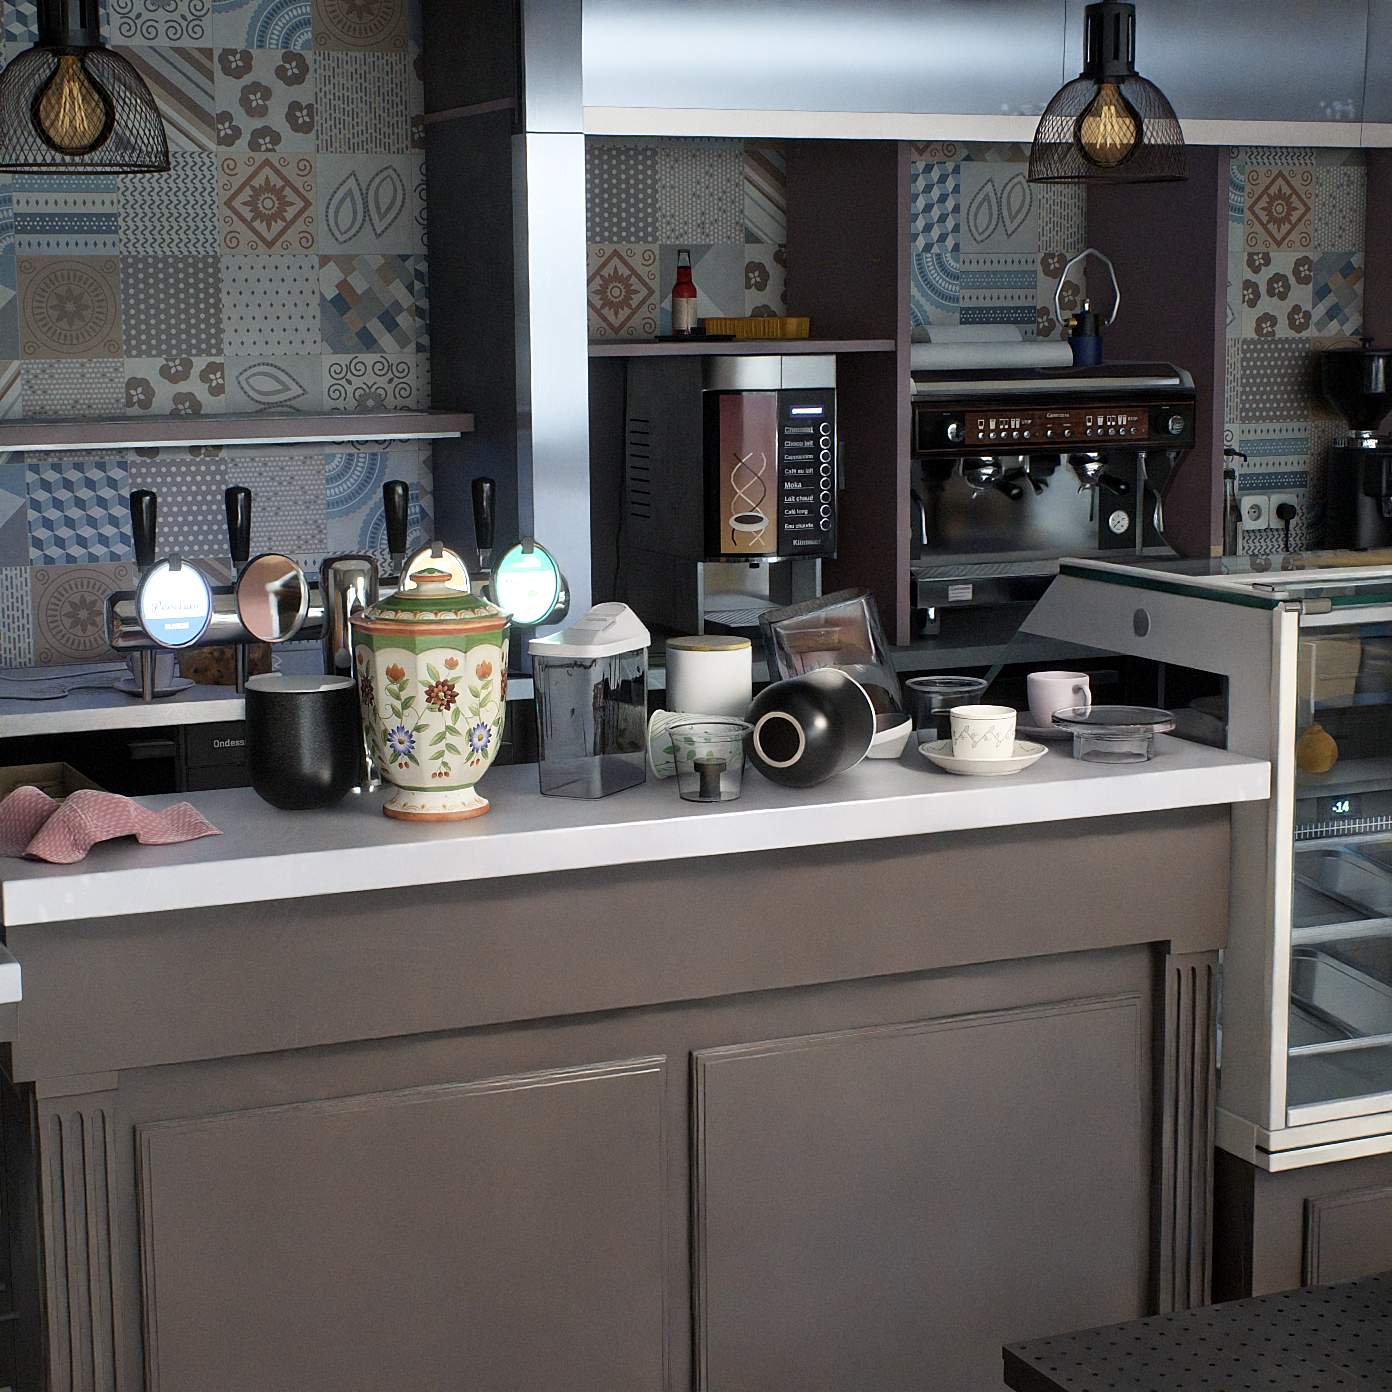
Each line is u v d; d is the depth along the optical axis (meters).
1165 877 3.215
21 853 2.692
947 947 3.104
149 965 2.720
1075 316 5.763
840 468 5.381
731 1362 3.086
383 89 5.366
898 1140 3.138
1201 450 5.716
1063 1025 3.210
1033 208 6.006
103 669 5.201
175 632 2.921
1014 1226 3.221
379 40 5.350
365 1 5.328
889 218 5.336
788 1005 3.072
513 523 5.089
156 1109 2.783
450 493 5.421
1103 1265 3.282
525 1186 2.949
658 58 4.976
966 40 5.228
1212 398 5.666
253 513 5.374
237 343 5.315
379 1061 2.877
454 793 2.864
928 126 5.230
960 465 5.594
